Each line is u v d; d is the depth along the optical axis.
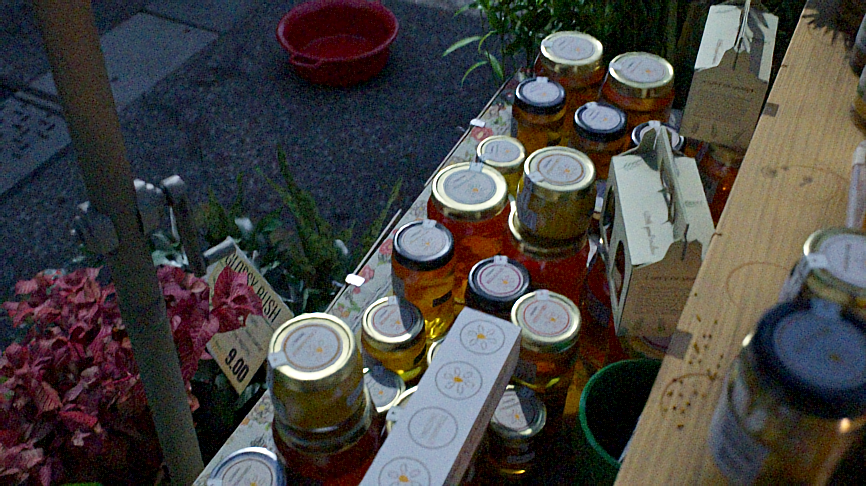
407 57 2.760
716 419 0.467
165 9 2.977
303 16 2.741
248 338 1.282
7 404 1.265
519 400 0.789
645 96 1.093
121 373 1.215
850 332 0.422
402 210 2.240
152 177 2.332
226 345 1.306
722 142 1.000
